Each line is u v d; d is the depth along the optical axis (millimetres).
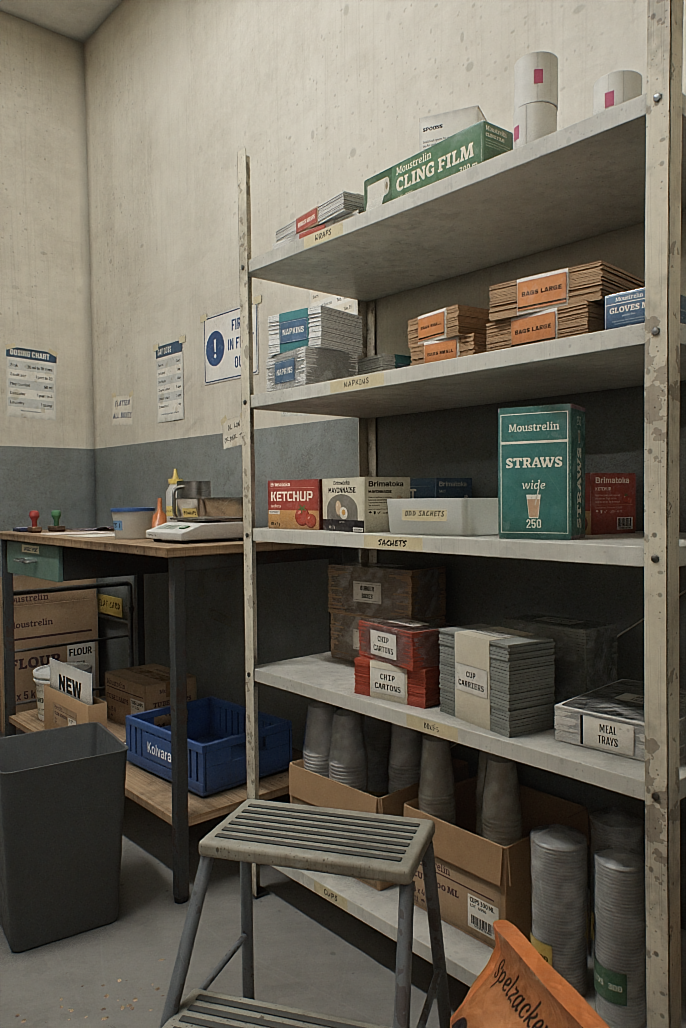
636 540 1254
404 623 1599
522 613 1782
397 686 1549
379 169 2094
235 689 2702
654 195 1086
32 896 1683
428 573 1850
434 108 1942
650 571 1104
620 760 1210
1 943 1717
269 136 2462
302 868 1151
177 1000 1133
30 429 3345
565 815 1628
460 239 1619
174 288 2943
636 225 1551
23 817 1660
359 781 1767
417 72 1982
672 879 1106
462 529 1415
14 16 3285
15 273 3296
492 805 1461
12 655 2781
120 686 2653
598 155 1227
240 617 2666
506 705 1327
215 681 2800
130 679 2626
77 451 3482
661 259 1081
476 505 1427
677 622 1107
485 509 1448
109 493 3425
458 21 1878
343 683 1715
